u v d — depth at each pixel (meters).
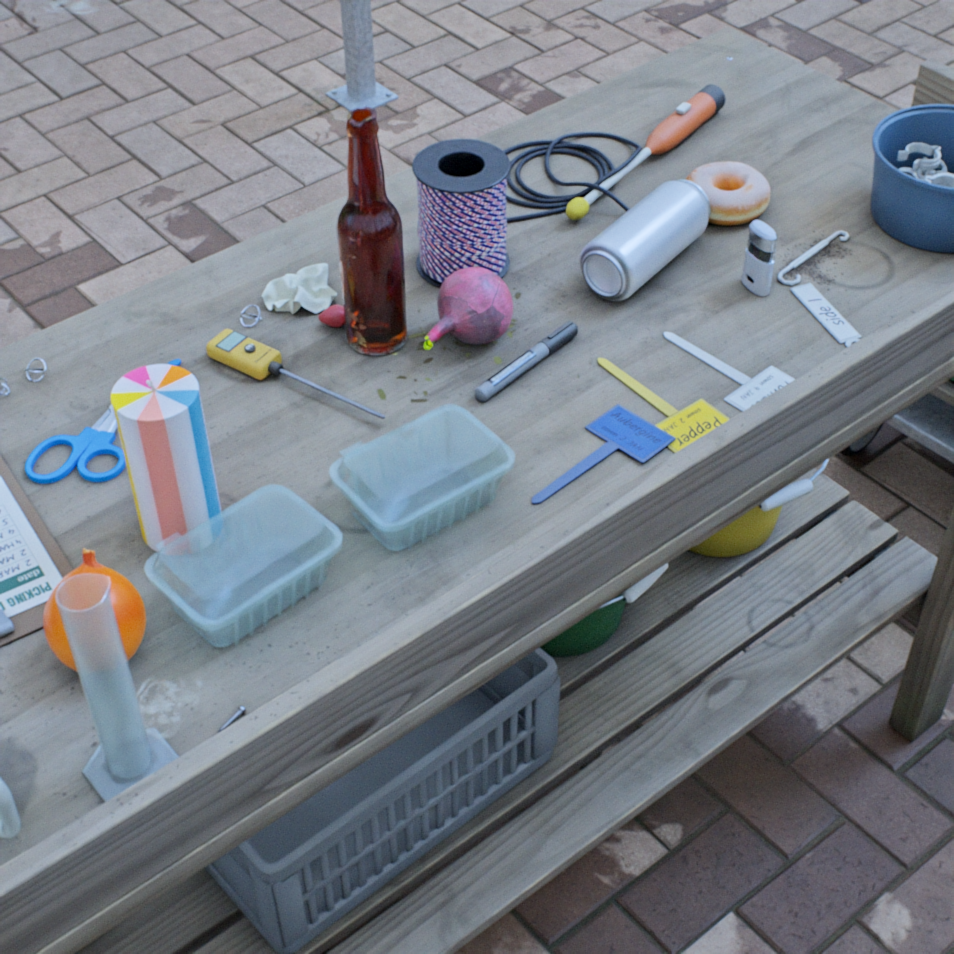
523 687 1.635
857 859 1.992
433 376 1.409
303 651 1.170
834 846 2.007
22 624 1.187
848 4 3.743
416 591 1.214
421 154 1.468
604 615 1.837
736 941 1.908
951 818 2.041
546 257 1.544
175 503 1.203
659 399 1.379
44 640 1.180
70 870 0.961
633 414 1.363
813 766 2.100
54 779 1.086
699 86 1.793
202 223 3.072
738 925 1.925
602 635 1.874
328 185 3.171
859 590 1.960
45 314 2.857
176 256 2.989
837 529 2.040
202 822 1.029
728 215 1.562
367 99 3.414
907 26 3.659
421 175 1.441
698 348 1.433
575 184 1.609
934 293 1.495
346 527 1.267
